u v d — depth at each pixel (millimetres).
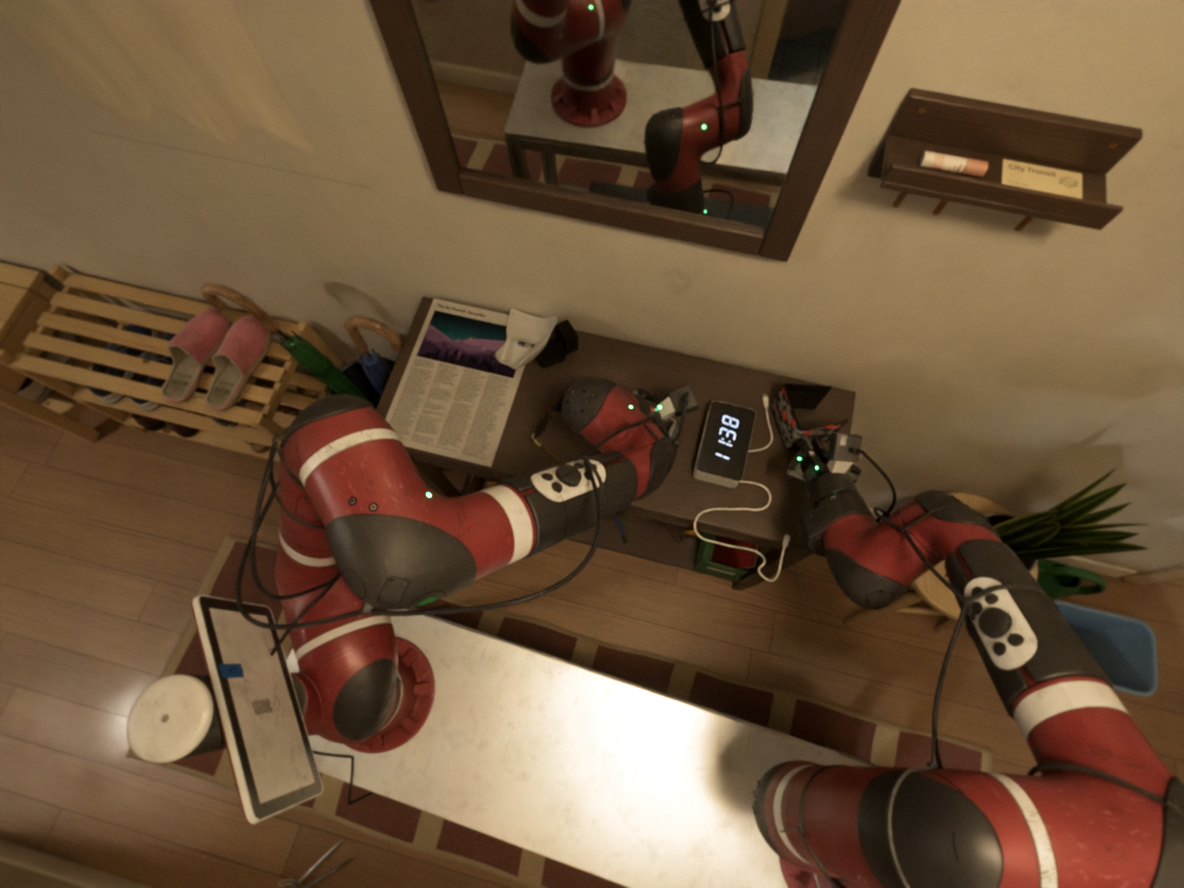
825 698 1799
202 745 620
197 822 1695
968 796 471
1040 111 645
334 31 773
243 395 1578
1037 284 875
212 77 898
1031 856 437
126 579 1917
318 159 1012
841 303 1022
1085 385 1064
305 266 1363
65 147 1163
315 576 866
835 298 1014
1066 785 485
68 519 1981
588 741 1156
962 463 1461
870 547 837
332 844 1677
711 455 1153
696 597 1896
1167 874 433
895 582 820
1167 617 1874
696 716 1170
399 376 1263
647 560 1934
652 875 1084
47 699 1801
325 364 1510
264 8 767
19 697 1803
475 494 661
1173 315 865
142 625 1871
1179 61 573
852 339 1108
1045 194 644
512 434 1220
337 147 973
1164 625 1866
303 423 599
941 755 1742
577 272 1127
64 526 1973
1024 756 1747
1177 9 537
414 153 942
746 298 1073
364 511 569
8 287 1735
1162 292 832
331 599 872
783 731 1764
